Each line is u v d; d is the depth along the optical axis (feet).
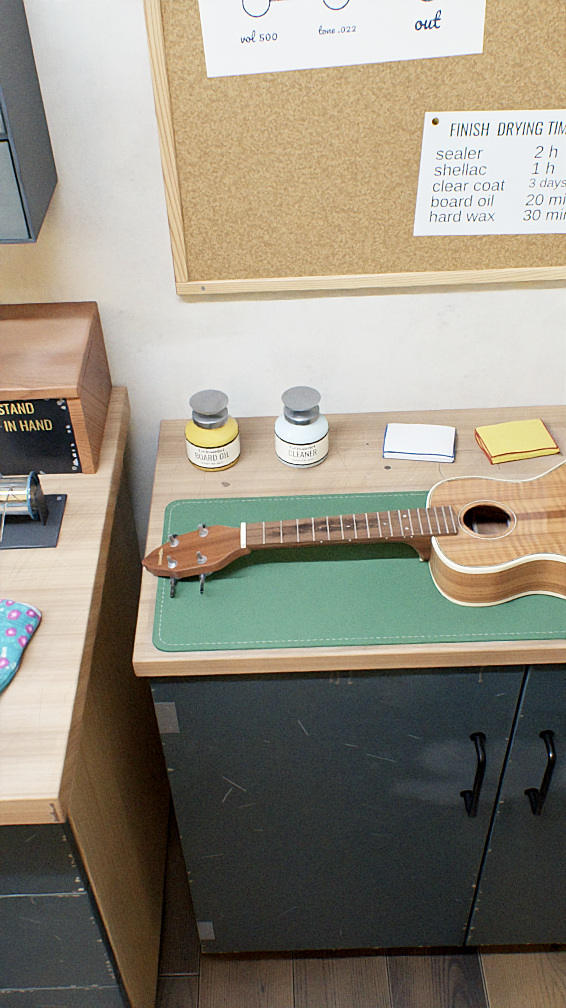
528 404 4.492
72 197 3.778
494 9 3.309
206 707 3.696
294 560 3.773
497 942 5.142
